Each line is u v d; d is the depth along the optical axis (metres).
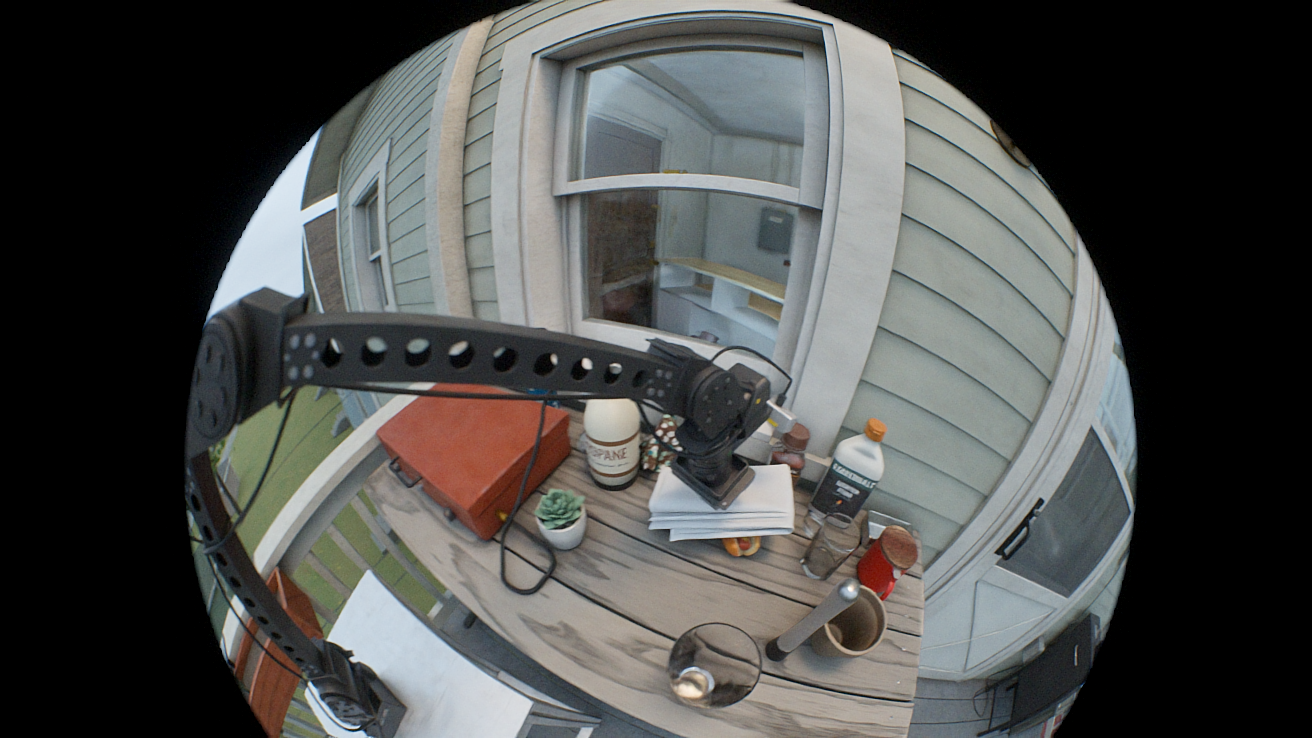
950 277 0.279
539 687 0.998
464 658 0.358
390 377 0.119
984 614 0.562
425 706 0.278
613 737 0.880
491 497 0.494
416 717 0.257
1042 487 0.295
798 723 0.324
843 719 0.315
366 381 0.109
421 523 0.534
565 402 0.858
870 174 0.239
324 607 0.476
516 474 0.541
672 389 0.274
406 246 0.719
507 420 0.610
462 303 0.737
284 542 0.324
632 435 0.564
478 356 0.151
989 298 0.247
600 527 0.573
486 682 0.339
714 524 0.506
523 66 0.192
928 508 0.540
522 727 0.305
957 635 0.675
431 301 0.844
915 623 0.417
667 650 0.420
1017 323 0.226
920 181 0.201
